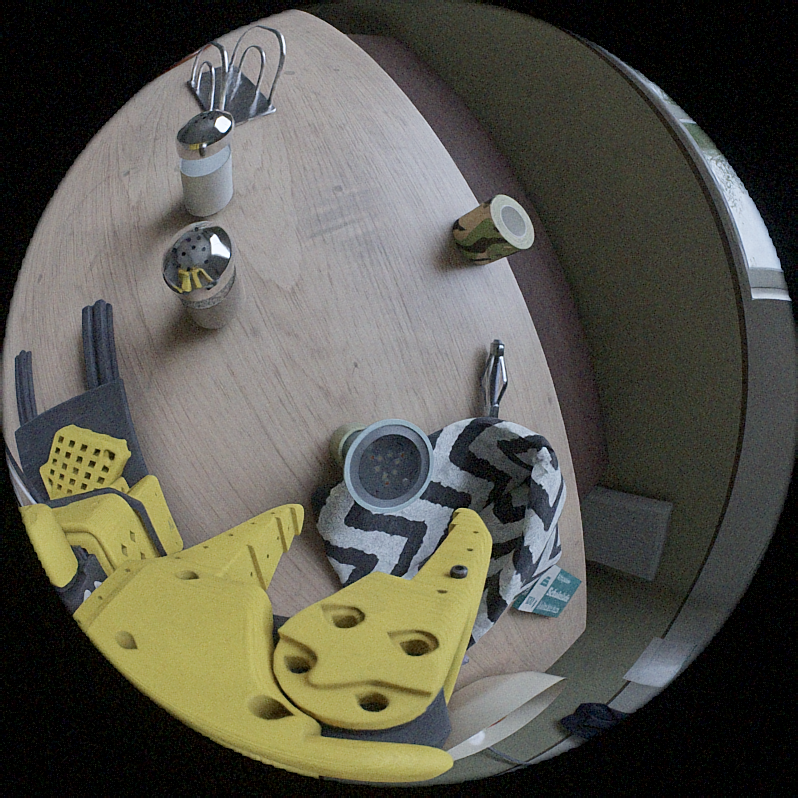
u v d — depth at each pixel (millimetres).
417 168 227
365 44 468
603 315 876
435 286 237
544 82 469
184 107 119
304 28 141
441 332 240
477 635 162
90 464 97
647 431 896
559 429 315
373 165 209
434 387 238
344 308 205
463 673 281
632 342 820
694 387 653
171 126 120
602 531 1188
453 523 85
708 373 585
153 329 146
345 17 532
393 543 207
